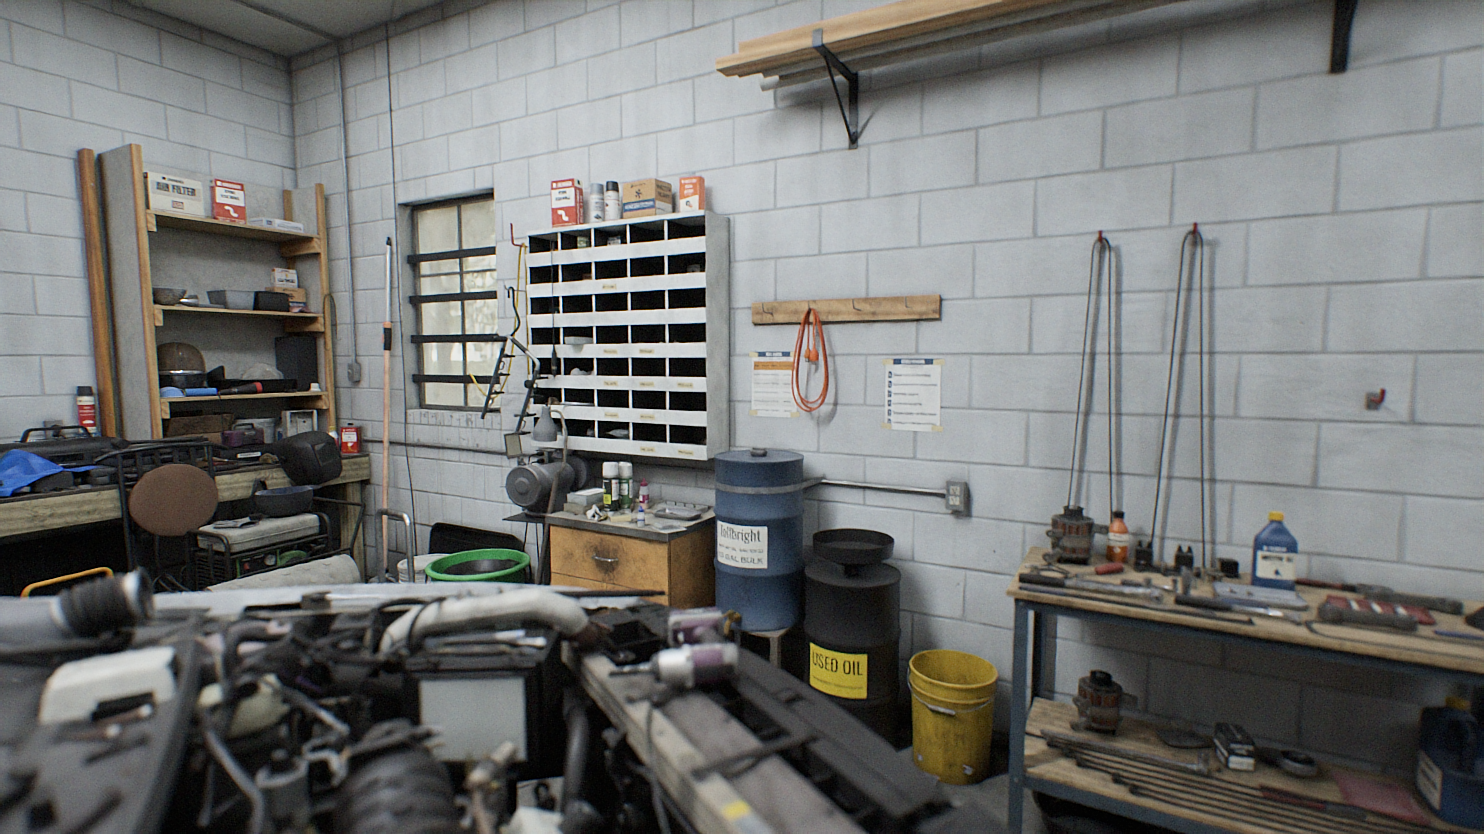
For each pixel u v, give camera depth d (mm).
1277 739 2229
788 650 3072
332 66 4344
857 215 2772
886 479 2795
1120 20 2291
